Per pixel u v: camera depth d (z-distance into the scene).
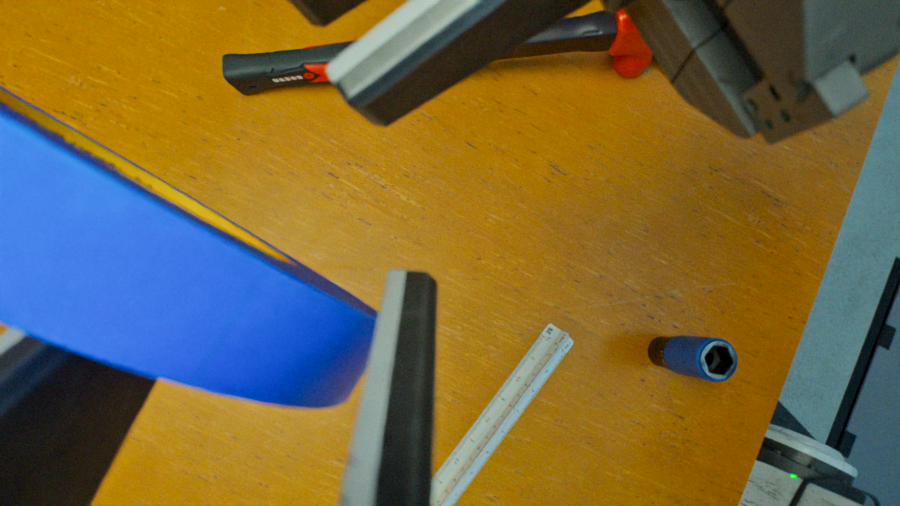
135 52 0.428
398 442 0.056
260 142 0.428
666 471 0.425
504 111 0.446
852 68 0.076
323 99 0.435
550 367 0.421
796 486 0.528
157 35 0.430
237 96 0.430
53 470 0.067
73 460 0.071
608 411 0.426
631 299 0.437
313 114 0.433
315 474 0.404
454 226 0.432
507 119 0.445
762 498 0.552
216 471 0.399
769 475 0.557
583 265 0.437
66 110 0.418
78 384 0.072
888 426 1.266
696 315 0.440
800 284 0.450
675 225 0.447
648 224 0.445
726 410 0.434
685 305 0.440
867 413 1.266
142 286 0.059
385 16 0.447
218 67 0.431
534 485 0.416
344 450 0.408
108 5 0.430
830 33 0.071
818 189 0.461
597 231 0.441
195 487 0.397
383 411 0.061
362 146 0.434
